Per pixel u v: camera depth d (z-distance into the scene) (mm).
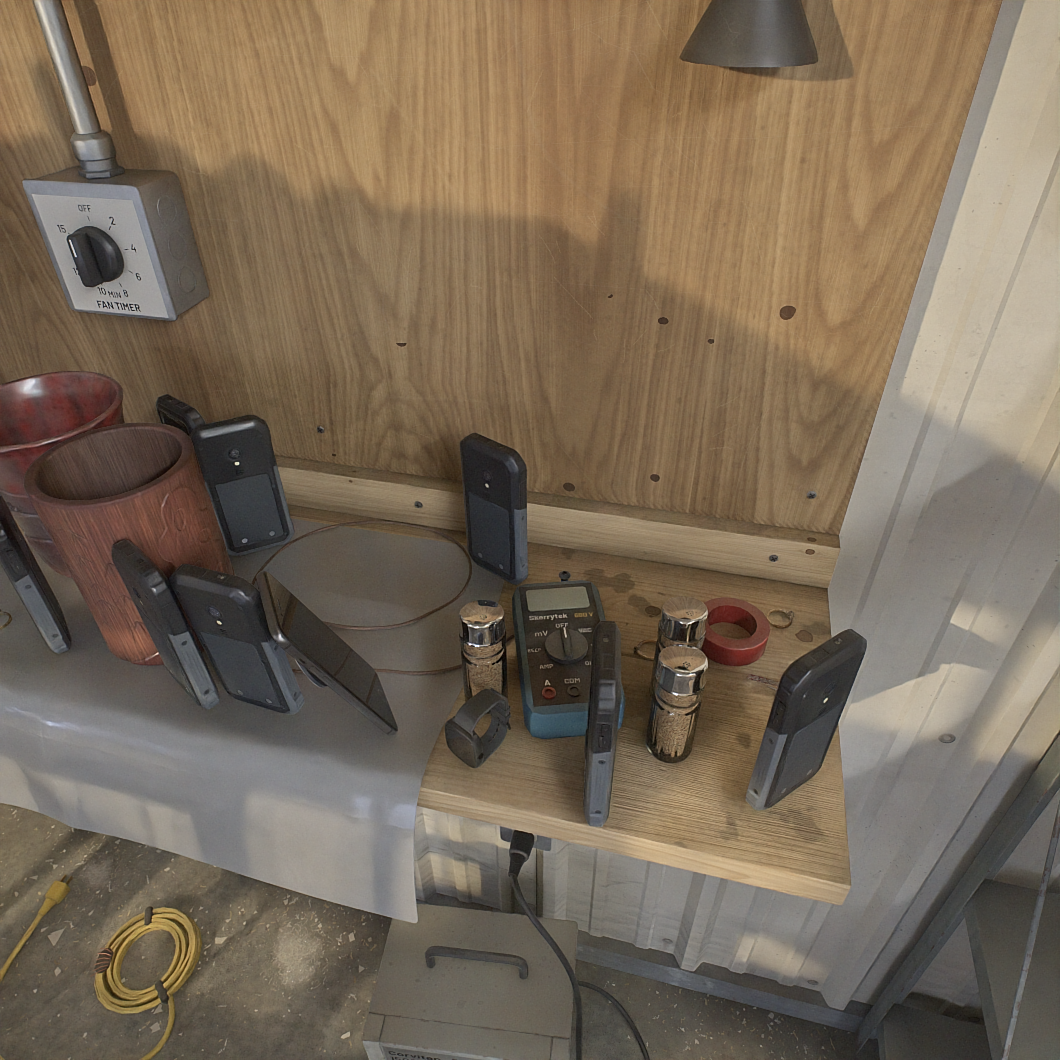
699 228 510
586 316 568
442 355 619
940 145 447
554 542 682
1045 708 726
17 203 635
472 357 613
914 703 760
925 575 671
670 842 457
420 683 557
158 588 459
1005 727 728
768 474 608
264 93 529
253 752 510
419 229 560
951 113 437
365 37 491
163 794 536
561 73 475
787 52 387
